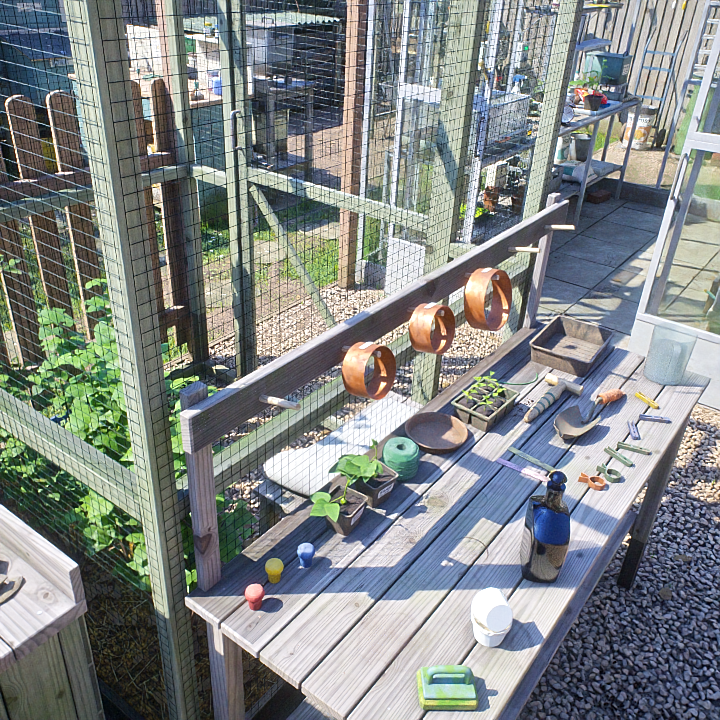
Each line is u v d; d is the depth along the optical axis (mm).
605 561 2093
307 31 8826
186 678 1393
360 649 1185
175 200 3073
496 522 1461
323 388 1506
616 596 2353
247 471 1320
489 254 1717
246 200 2778
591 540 1430
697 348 3270
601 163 5796
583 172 5462
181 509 1203
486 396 1726
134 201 915
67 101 2554
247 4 8625
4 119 5816
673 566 2477
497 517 1474
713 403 3325
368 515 1460
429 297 1537
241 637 1194
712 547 2577
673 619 2286
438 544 1399
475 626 1188
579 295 4382
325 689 1120
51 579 1189
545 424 1771
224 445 2940
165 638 1328
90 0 783
